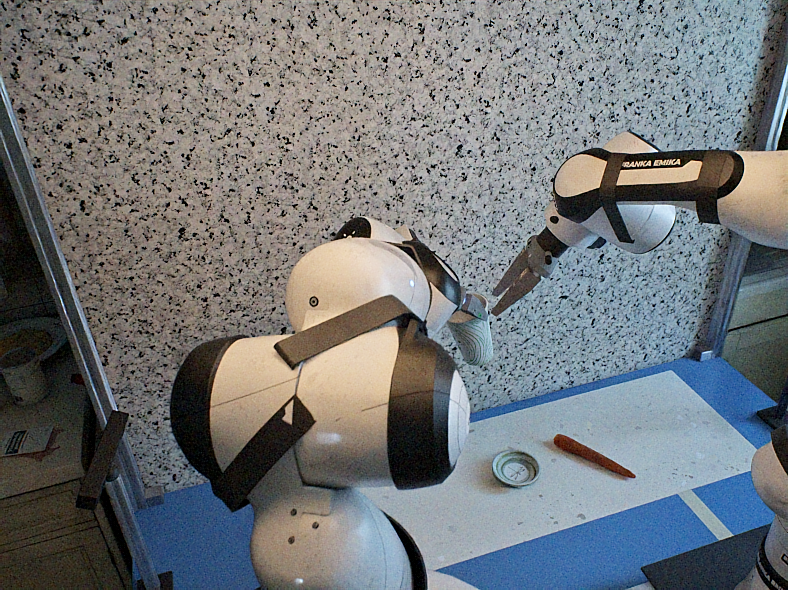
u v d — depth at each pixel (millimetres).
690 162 773
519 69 1141
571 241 1027
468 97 1138
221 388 473
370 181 1160
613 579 1158
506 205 1270
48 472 1356
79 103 961
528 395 1549
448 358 484
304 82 1043
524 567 1186
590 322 1493
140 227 1078
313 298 524
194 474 1364
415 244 877
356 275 523
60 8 897
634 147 957
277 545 469
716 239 1484
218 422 470
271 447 458
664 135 1301
